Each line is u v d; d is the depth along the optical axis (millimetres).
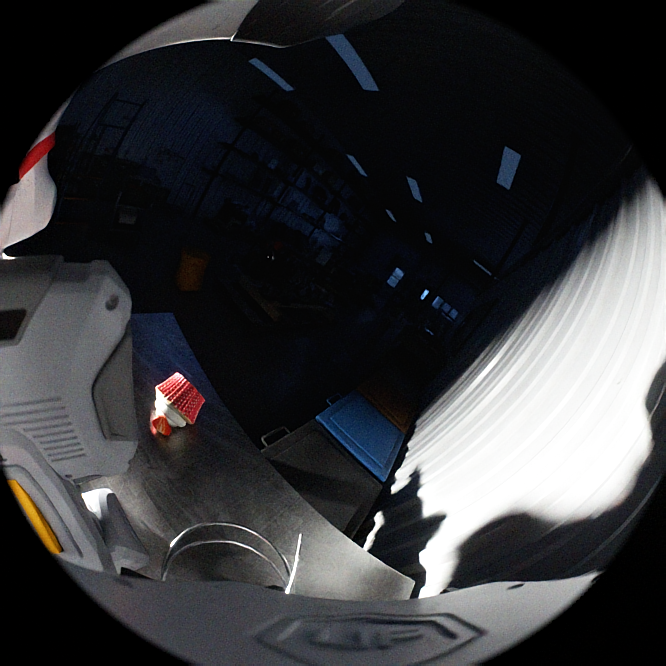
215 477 220
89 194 1697
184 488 181
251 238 5193
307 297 3047
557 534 82
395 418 1164
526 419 357
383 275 12050
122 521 82
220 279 2387
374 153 5621
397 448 944
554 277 628
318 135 5315
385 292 12067
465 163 3325
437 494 452
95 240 1418
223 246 3864
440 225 8327
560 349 372
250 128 3772
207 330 1777
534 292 815
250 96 2986
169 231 2917
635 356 99
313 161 5783
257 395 1567
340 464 685
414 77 1636
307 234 8736
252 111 3419
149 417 218
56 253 816
